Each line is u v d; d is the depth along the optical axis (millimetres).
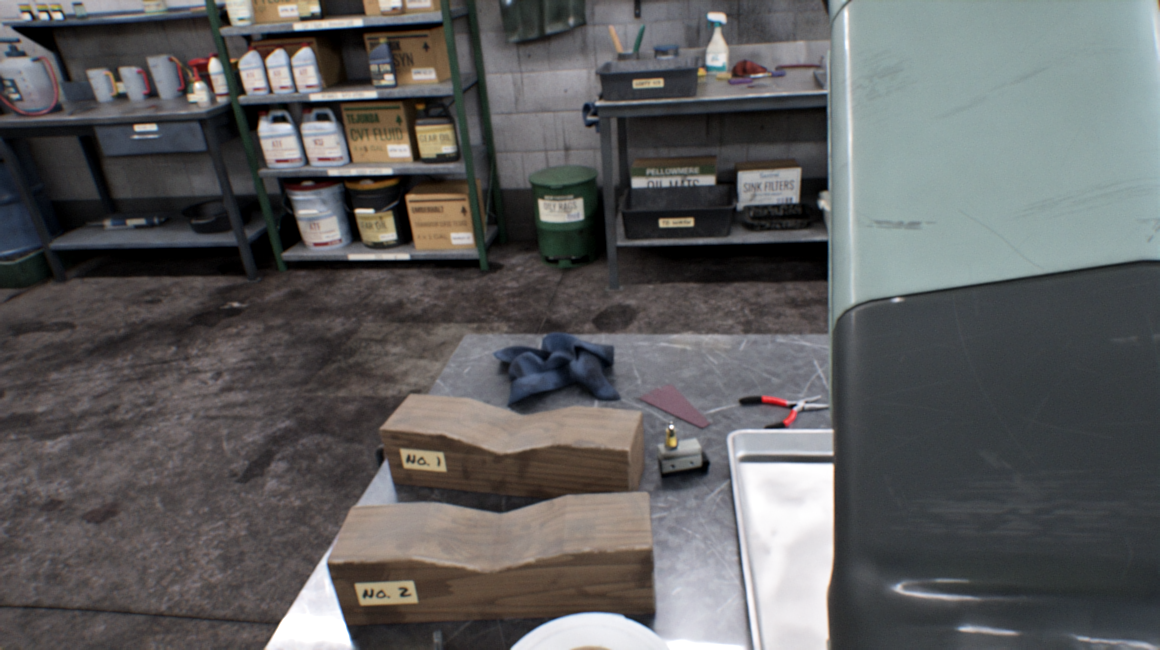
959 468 154
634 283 3767
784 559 851
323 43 3870
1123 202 156
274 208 4590
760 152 4030
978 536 148
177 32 4177
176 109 3820
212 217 4111
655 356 1290
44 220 4473
